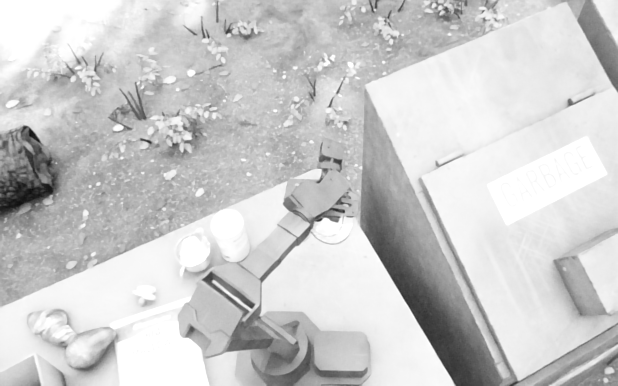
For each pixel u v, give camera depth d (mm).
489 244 1223
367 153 1461
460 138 1297
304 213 896
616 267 1147
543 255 1234
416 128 1288
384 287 1267
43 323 1208
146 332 1192
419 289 1481
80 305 1285
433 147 1283
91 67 3040
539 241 1240
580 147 1306
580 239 1255
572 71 1379
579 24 1507
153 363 1144
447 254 1230
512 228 1239
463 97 1322
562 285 1224
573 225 1260
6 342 1244
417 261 1413
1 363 1217
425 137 1286
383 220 1548
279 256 853
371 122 1347
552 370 1319
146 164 2752
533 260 1228
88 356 1152
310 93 2872
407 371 1156
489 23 2993
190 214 2568
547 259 1233
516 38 1379
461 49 1351
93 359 1162
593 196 1283
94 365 1202
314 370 1159
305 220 896
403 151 1271
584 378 1900
